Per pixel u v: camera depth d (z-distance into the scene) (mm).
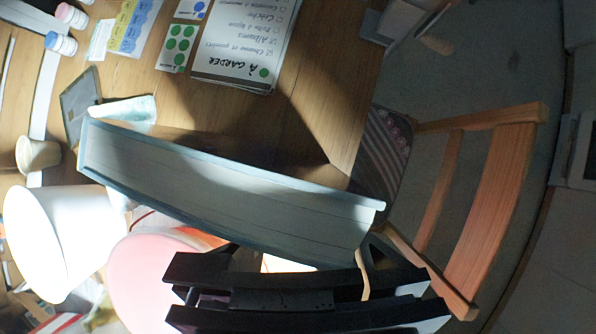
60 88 351
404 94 1042
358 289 70
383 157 592
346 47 323
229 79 311
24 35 400
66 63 346
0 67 355
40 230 270
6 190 461
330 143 336
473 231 297
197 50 309
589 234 633
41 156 306
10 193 198
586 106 761
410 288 86
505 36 972
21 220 234
